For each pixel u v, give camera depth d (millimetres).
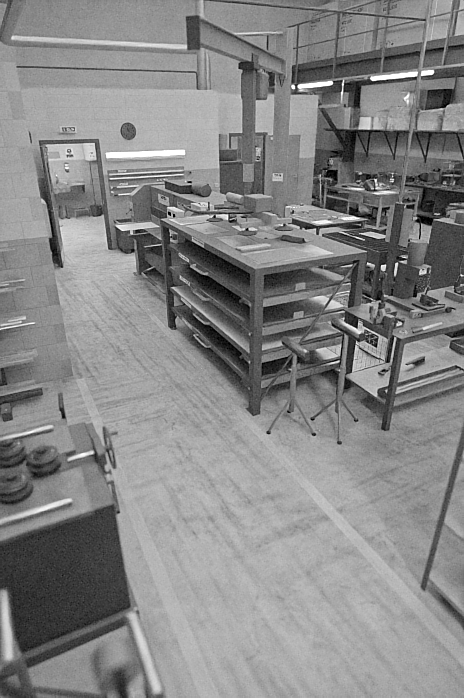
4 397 4262
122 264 8606
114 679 1118
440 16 8615
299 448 3759
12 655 1602
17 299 4318
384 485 3371
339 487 3357
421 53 4932
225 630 2428
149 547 2904
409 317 3907
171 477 3470
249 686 2187
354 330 3488
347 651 2326
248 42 3837
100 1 11336
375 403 4338
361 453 3695
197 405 4339
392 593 2606
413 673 2230
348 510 3160
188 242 5502
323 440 3848
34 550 2034
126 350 5391
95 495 2160
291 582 2675
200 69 9850
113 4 11474
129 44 9212
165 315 6342
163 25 12126
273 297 3841
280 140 5445
